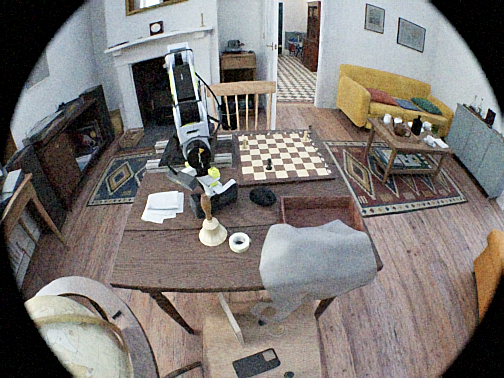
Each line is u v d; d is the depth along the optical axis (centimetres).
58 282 43.9
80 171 187.0
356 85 246.1
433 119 248.2
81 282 45.7
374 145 251.8
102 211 174.5
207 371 92.7
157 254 62.5
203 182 65.6
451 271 125.1
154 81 261.2
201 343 104.9
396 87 284.3
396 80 278.2
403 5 201.9
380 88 286.3
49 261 129.2
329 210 74.2
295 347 67.5
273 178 85.0
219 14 226.5
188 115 55.9
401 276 130.2
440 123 252.0
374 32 243.7
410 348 91.5
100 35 207.8
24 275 111.4
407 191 192.3
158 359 94.4
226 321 75.2
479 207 173.4
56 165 145.9
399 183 200.8
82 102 186.2
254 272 59.3
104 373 25.9
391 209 175.6
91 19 184.2
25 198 90.8
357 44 259.9
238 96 308.9
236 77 289.5
